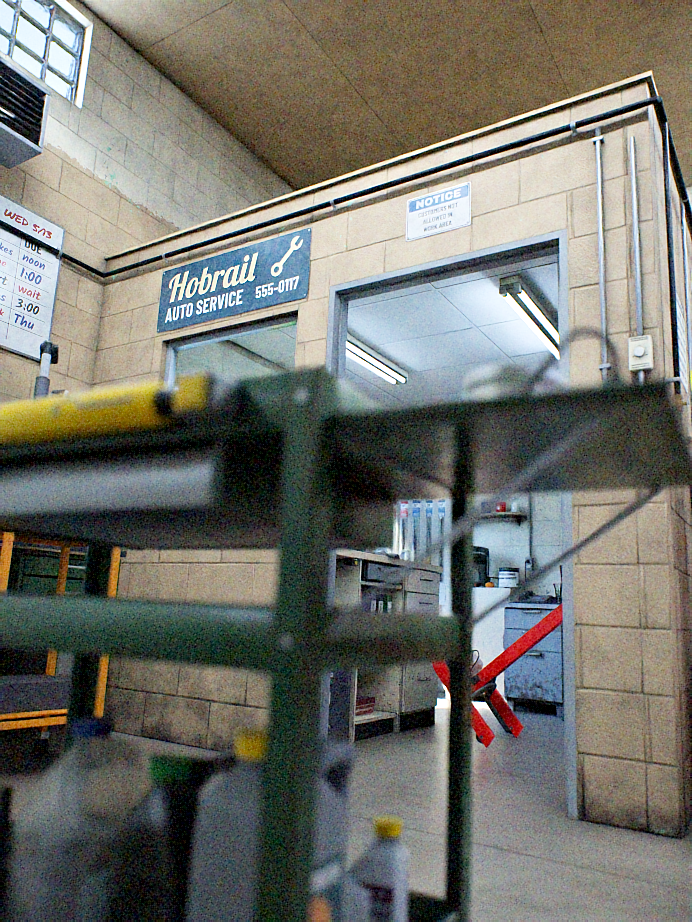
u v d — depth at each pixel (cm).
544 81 463.1
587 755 229.4
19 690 249.0
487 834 207.4
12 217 369.8
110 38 436.2
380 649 79.7
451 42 435.3
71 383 395.1
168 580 344.0
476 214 291.3
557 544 566.3
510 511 592.5
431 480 96.4
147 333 388.8
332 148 539.9
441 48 440.2
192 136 492.7
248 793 71.6
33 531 116.1
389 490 104.8
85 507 86.2
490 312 444.6
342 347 323.5
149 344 386.1
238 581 320.6
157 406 75.1
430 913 99.1
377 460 84.8
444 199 300.8
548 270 388.2
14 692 247.5
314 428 69.8
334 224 331.6
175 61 461.0
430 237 301.3
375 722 366.6
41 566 307.7
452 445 76.6
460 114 497.0
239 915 68.3
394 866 92.0
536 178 279.8
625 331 249.5
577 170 271.1
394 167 319.1
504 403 63.2
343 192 332.5
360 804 233.6
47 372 274.9
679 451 74.6
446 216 298.6
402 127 513.0
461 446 76.8
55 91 399.4
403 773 282.6
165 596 342.9
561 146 277.0
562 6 406.2
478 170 295.0
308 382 71.3
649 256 250.0
